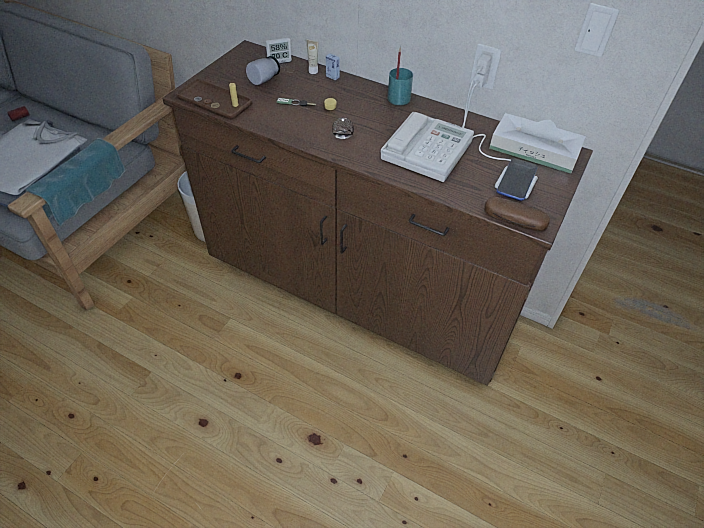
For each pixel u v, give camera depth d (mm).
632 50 1345
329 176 1567
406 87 1641
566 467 1778
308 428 1845
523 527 1657
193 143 1783
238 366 1992
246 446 1800
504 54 1509
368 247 1695
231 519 1653
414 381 1968
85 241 2020
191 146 1799
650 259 2377
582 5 1333
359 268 1791
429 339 1865
